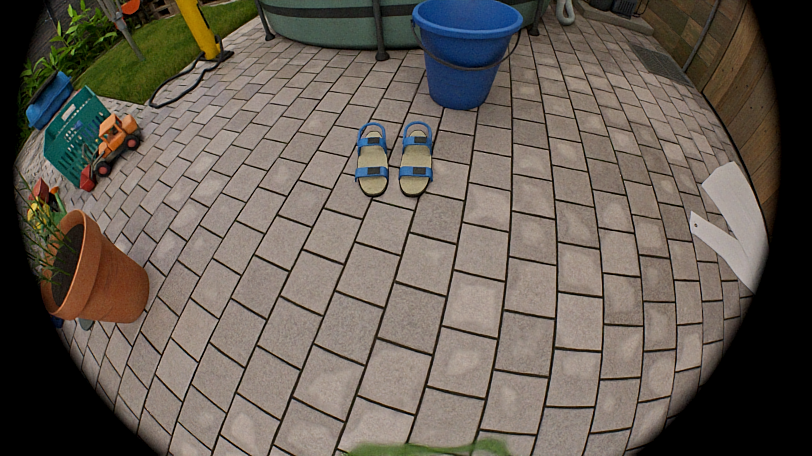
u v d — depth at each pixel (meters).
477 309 0.373
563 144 0.585
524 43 0.947
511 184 0.530
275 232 0.492
